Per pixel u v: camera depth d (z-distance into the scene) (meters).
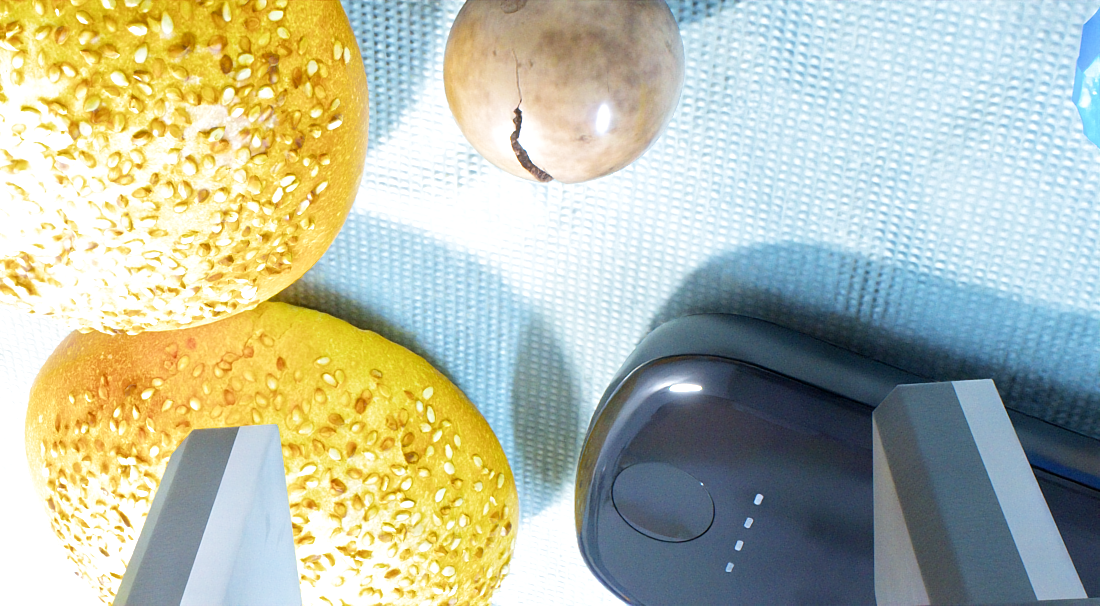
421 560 0.348
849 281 0.310
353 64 0.298
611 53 0.270
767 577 0.341
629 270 0.325
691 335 0.315
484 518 0.352
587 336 0.339
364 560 0.346
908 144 0.288
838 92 0.286
